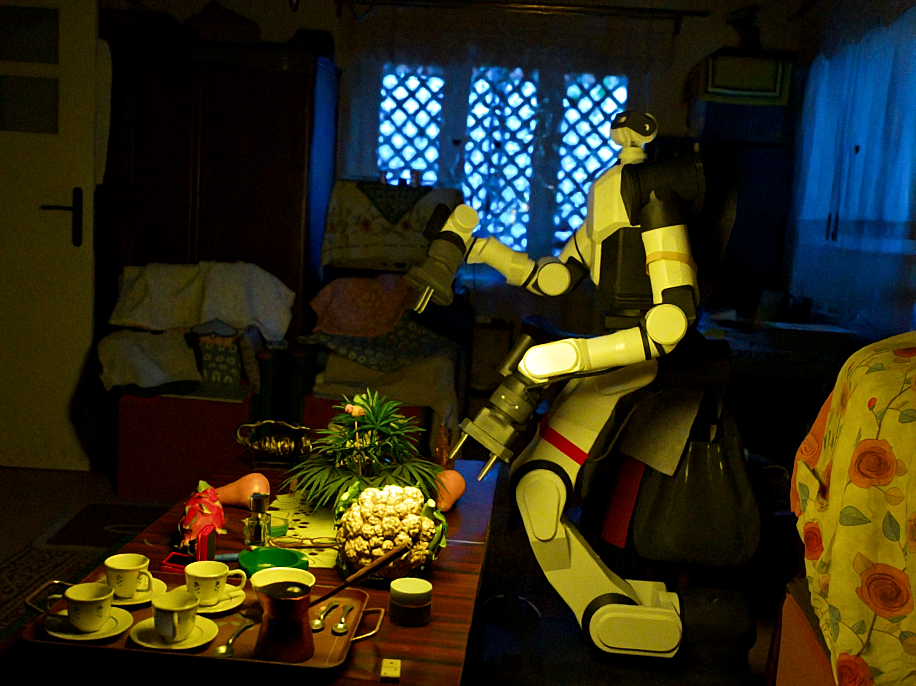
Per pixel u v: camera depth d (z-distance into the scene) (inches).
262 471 88.18
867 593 62.42
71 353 166.40
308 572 59.06
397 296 181.42
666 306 77.75
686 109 212.41
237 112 196.26
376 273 197.94
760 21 208.75
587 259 96.96
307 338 169.83
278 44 217.95
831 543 69.96
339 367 169.92
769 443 213.10
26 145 161.50
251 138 196.72
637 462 104.80
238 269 176.77
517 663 87.12
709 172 84.22
